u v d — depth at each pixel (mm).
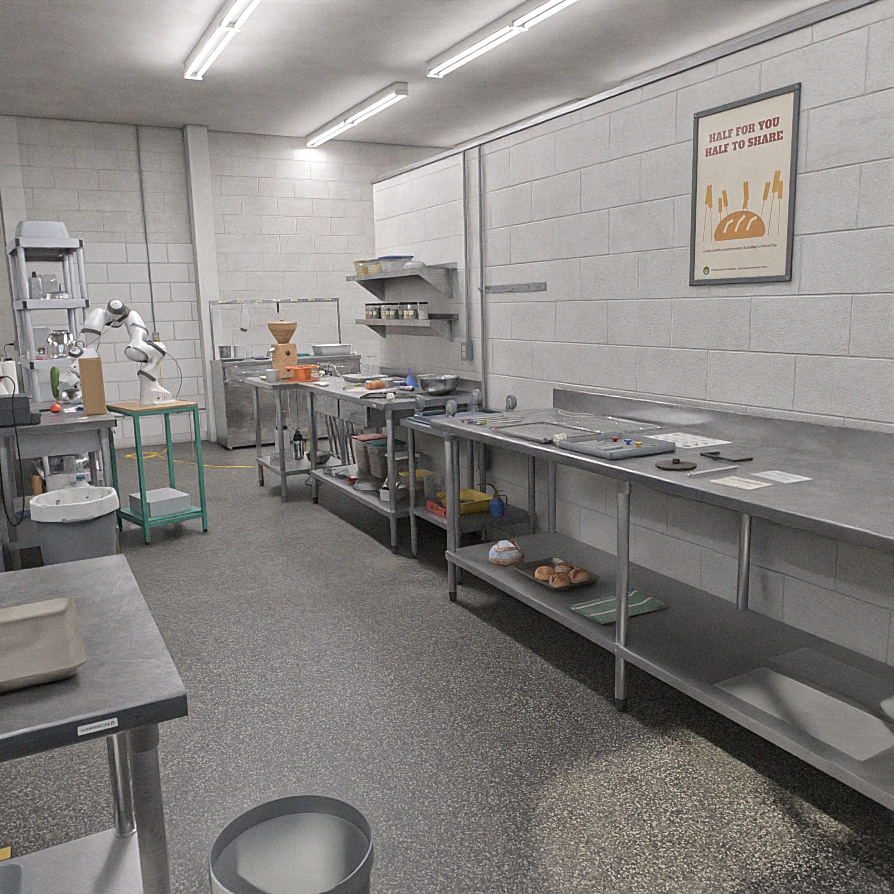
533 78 6780
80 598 1525
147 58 5961
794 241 2749
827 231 2635
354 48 5860
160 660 1245
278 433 5819
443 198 4894
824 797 2283
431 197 5029
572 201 3793
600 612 3017
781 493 2181
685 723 2699
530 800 2306
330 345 8932
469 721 2750
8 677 1196
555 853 2082
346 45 5788
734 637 2778
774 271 2829
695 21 5483
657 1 5093
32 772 2516
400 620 3645
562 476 4101
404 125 8430
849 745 2097
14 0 4793
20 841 2188
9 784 2455
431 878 2004
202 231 8332
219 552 4739
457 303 4878
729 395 3074
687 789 2338
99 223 8044
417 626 3572
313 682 3067
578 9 5196
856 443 2592
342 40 5677
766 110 2788
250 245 8781
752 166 2864
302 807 1621
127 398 8400
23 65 6048
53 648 1296
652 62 6412
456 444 3961
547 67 6471
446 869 2035
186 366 8636
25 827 2247
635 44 5945
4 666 1234
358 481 5251
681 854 2066
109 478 4170
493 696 2920
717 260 3051
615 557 3671
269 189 8792
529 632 3475
